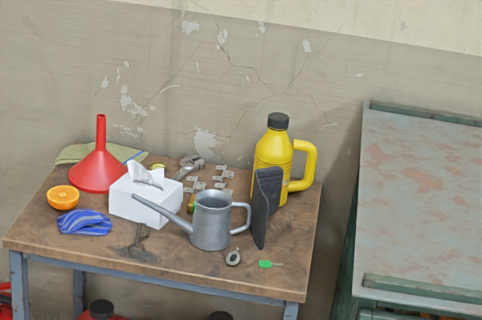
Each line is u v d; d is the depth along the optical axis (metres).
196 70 2.033
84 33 2.035
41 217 1.805
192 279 1.686
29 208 1.831
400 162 1.700
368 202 1.541
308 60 1.979
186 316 2.362
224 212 1.733
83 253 1.703
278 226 1.873
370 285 1.298
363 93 1.993
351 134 2.044
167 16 1.984
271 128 1.873
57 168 2.001
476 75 1.929
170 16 1.983
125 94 2.090
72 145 2.096
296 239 1.833
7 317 2.096
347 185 2.105
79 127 2.151
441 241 1.445
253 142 2.094
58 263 1.740
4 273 2.400
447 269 1.369
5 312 2.110
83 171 1.932
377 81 1.975
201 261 1.723
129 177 1.859
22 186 2.257
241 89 2.037
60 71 2.090
